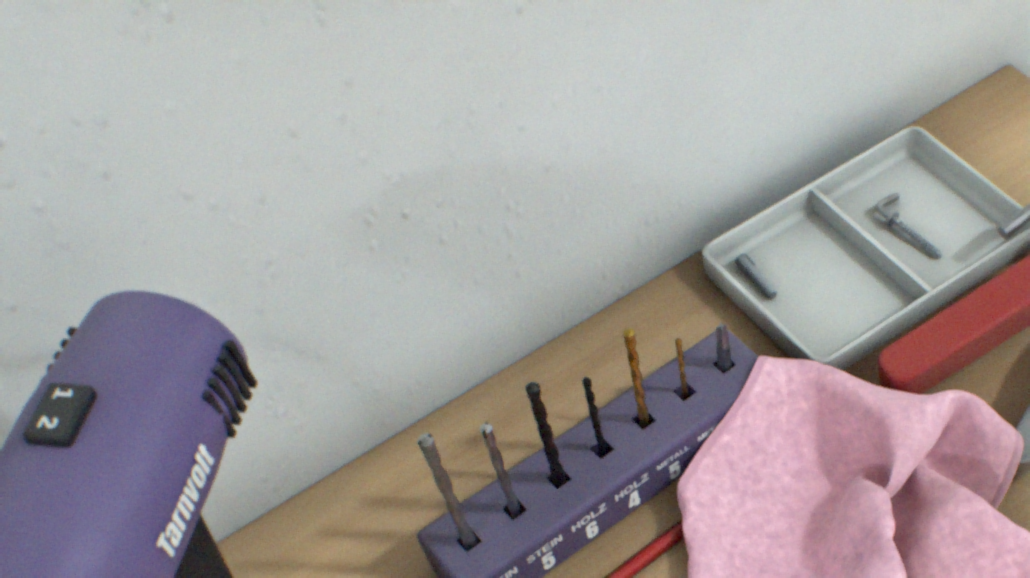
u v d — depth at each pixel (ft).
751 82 2.014
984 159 2.318
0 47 1.255
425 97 1.626
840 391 1.916
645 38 1.804
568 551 1.866
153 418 1.218
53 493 1.145
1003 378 2.045
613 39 1.766
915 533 1.830
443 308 1.904
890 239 2.204
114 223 1.462
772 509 1.910
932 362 1.963
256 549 1.911
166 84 1.391
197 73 1.406
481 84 1.670
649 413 1.906
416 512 1.938
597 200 1.965
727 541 1.867
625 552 1.890
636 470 1.854
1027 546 1.832
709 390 1.926
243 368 1.334
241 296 1.647
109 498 1.165
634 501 1.903
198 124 1.447
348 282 1.749
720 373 1.943
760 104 2.064
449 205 1.775
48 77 1.304
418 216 1.751
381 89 1.575
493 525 1.806
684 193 2.090
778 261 2.183
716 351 1.926
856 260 2.179
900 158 2.309
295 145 1.549
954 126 2.367
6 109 1.298
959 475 1.920
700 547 1.839
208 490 1.291
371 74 1.551
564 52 1.725
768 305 2.130
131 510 1.177
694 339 2.107
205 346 1.290
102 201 1.434
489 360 2.052
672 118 1.951
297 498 1.959
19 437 1.187
